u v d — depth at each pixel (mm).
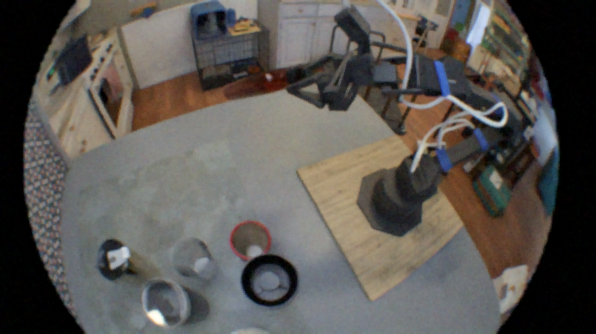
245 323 395
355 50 337
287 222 557
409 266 478
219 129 737
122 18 1473
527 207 1509
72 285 323
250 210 567
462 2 3049
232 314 404
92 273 382
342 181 627
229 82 2250
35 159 322
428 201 599
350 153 692
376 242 520
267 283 274
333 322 408
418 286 454
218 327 380
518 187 1693
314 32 2121
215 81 2298
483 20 3742
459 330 346
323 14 1961
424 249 505
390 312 417
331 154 701
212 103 2077
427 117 2217
